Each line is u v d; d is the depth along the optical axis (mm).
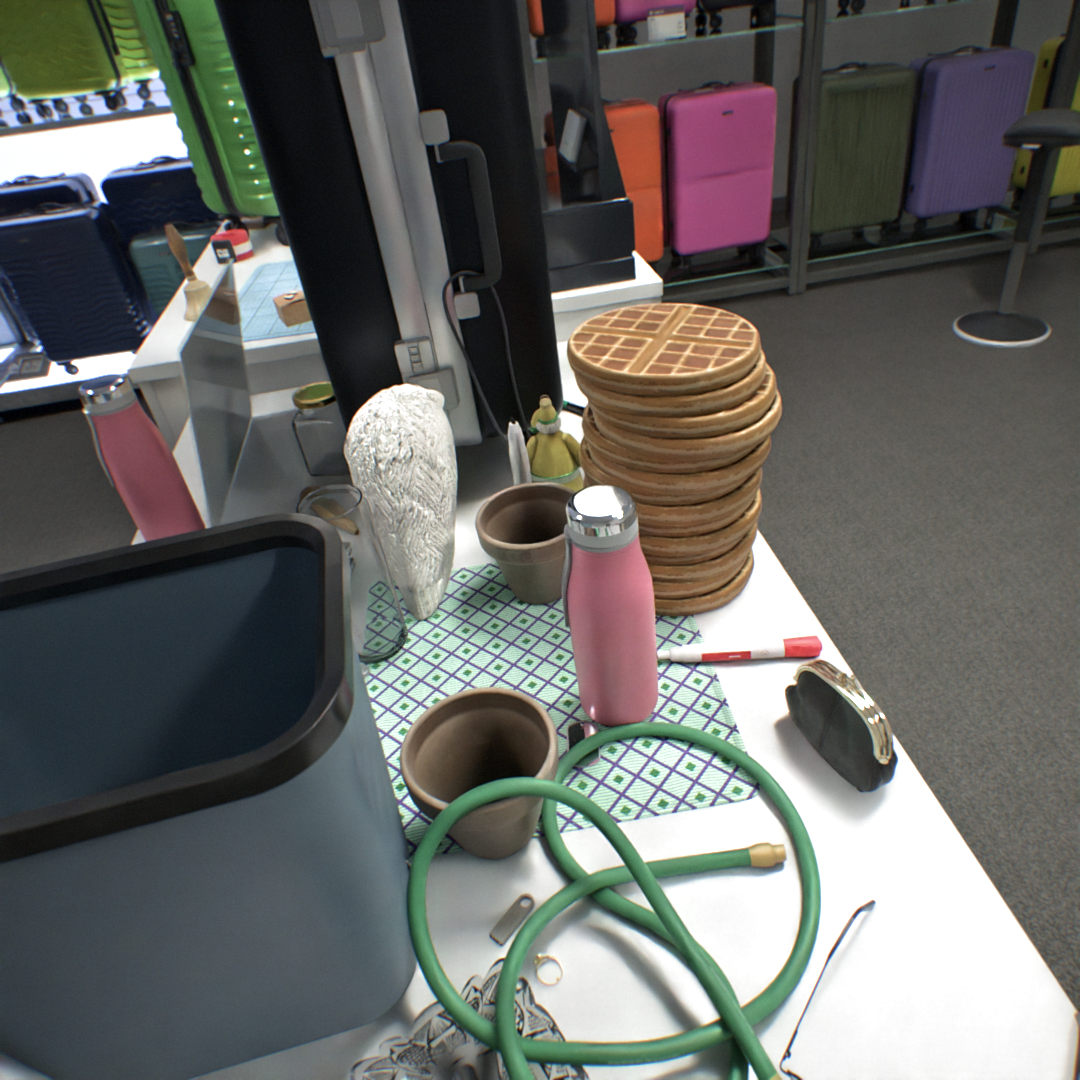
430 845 516
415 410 794
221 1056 486
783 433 2821
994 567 2141
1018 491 2403
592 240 1348
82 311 3366
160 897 376
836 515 2401
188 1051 472
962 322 3345
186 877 372
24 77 2902
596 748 680
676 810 625
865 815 607
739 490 748
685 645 746
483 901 583
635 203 3577
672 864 576
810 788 630
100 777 546
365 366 893
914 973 513
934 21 4568
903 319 3499
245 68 721
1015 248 3100
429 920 576
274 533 473
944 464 2560
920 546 2244
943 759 1677
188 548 467
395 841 519
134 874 361
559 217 1317
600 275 1375
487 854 593
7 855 321
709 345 706
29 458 3283
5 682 489
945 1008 495
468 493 1035
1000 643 1921
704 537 754
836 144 3597
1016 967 509
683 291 4055
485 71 750
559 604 837
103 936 383
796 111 3406
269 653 524
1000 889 1444
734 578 816
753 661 746
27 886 349
